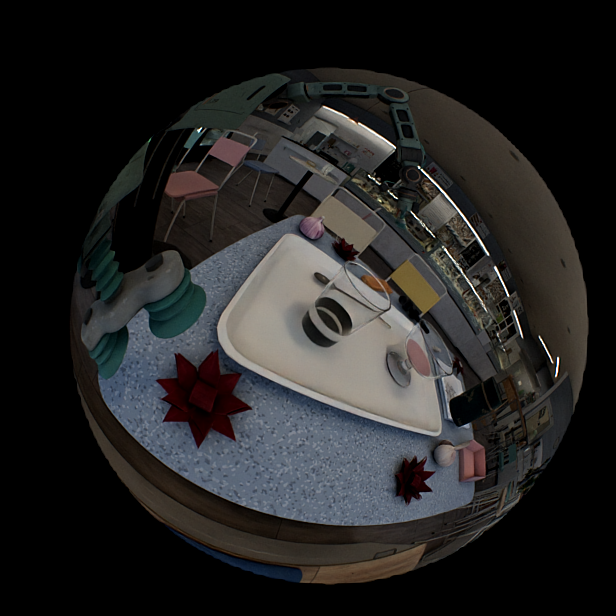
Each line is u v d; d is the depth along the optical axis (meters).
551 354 3.496
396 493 0.187
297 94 0.235
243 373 0.176
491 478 2.155
